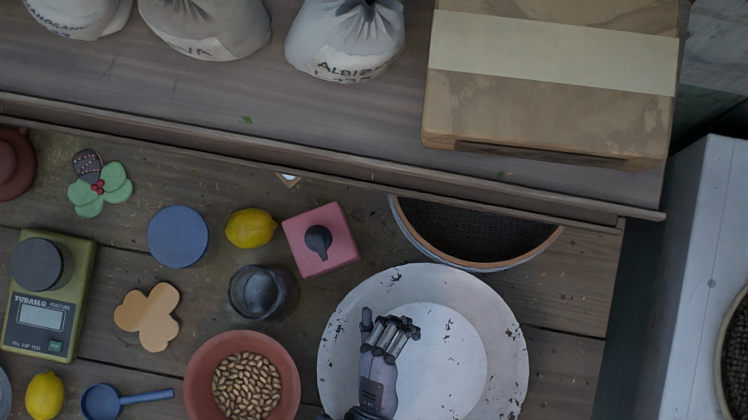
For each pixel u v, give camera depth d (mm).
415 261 2046
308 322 2046
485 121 1211
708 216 2006
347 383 2008
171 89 1353
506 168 1338
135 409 2046
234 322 2049
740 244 2002
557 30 1213
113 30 1348
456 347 2033
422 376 2032
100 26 1327
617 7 1213
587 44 1212
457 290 1992
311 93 1349
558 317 2034
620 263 2693
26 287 1937
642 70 1209
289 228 1925
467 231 1971
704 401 1990
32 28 1361
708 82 1932
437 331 2036
